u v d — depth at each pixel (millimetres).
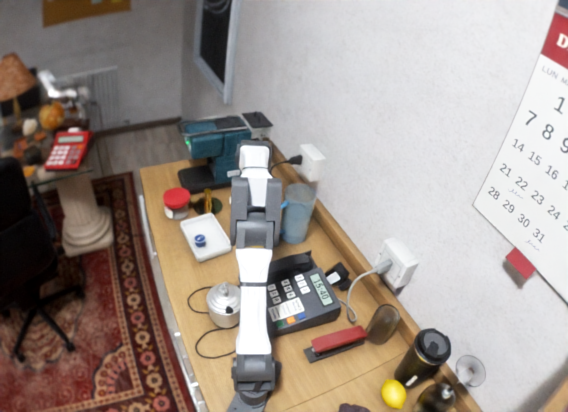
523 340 591
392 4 690
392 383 736
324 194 1155
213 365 747
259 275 628
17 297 1066
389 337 891
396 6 682
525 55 466
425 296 832
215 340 795
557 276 503
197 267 946
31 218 981
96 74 2443
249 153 742
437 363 672
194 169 1218
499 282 629
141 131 3121
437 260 774
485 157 602
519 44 468
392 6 692
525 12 434
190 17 2384
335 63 938
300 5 1014
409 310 896
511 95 517
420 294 847
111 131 2967
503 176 570
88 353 1482
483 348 689
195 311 838
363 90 865
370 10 756
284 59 1190
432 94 675
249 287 623
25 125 1509
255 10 1316
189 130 1071
